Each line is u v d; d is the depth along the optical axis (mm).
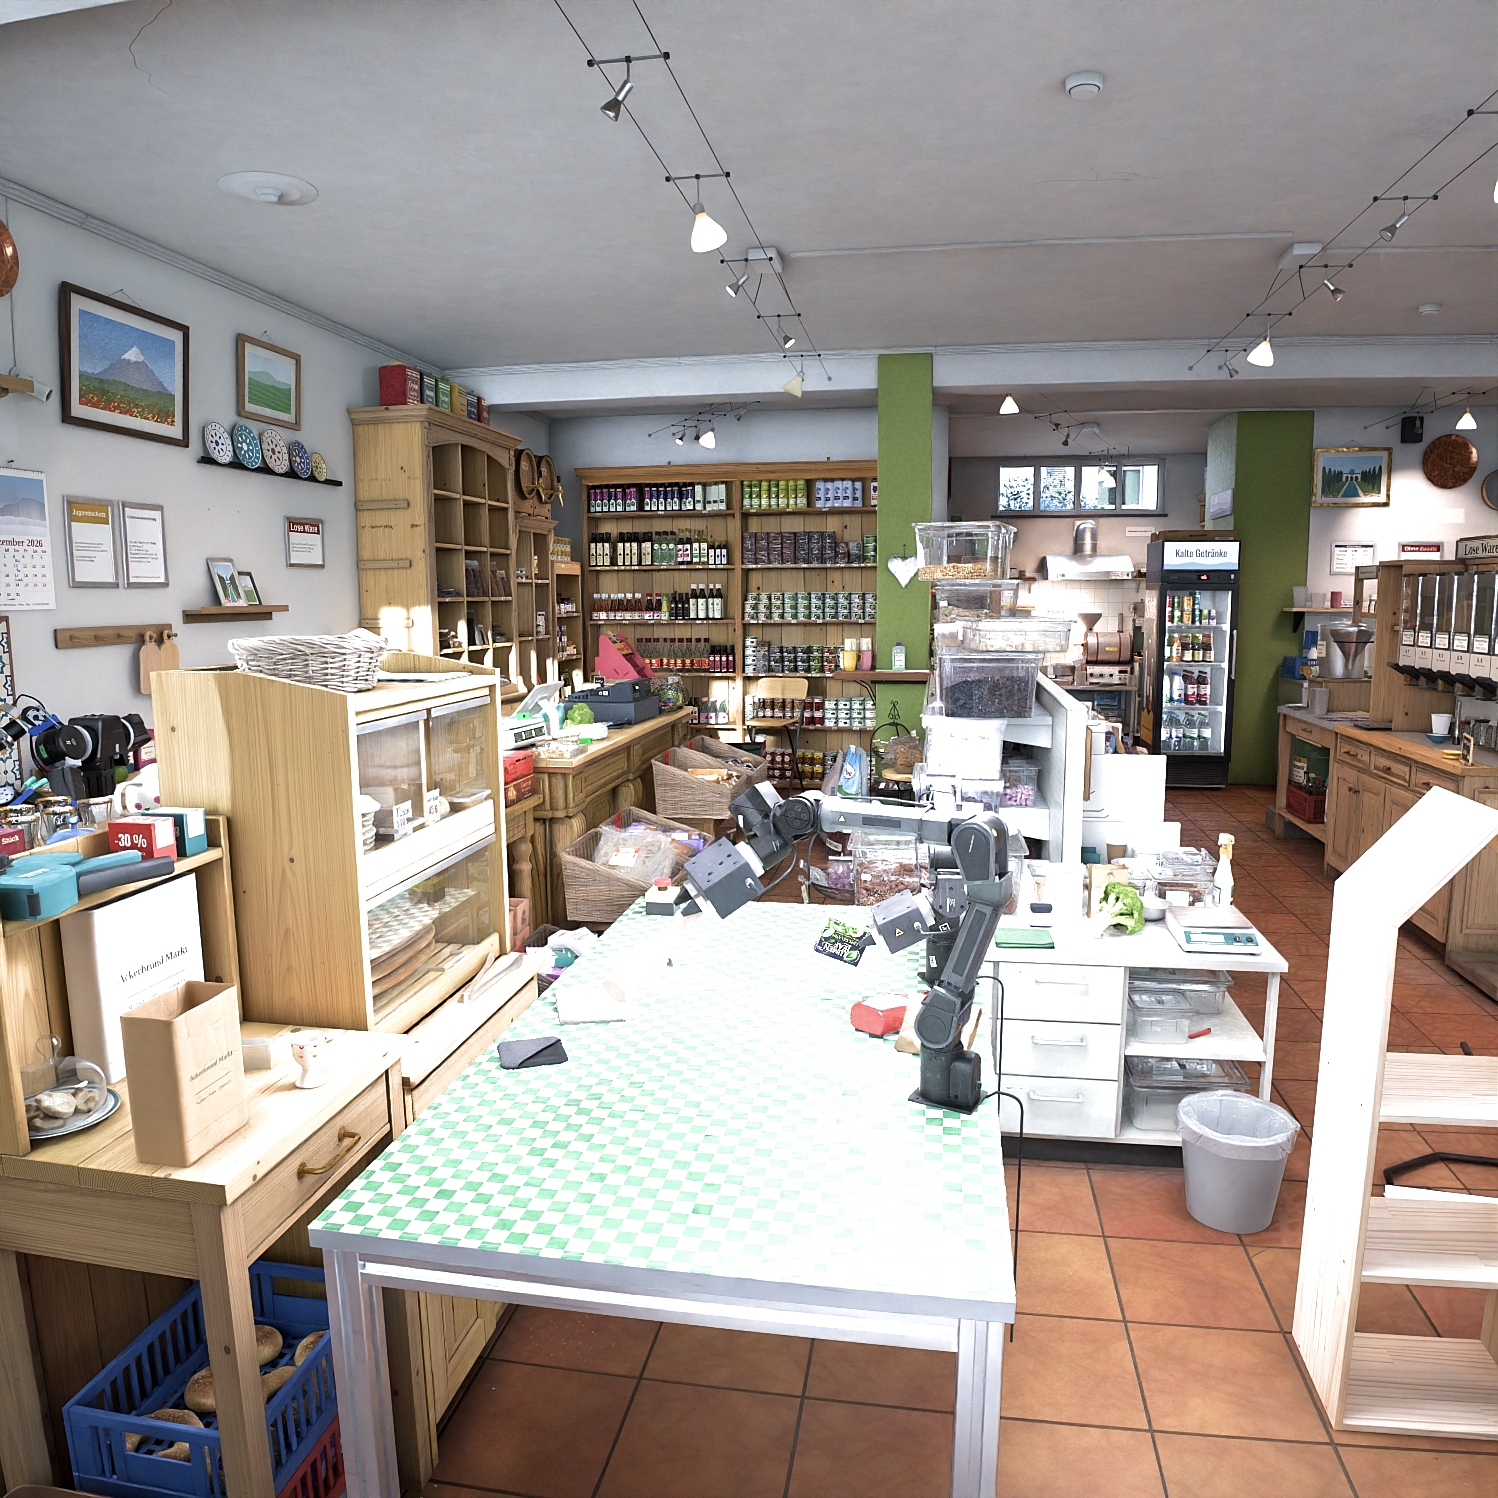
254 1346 1404
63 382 3983
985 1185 1394
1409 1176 2890
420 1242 1275
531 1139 1524
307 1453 1595
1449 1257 1980
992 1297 1165
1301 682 8305
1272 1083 3492
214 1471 1464
